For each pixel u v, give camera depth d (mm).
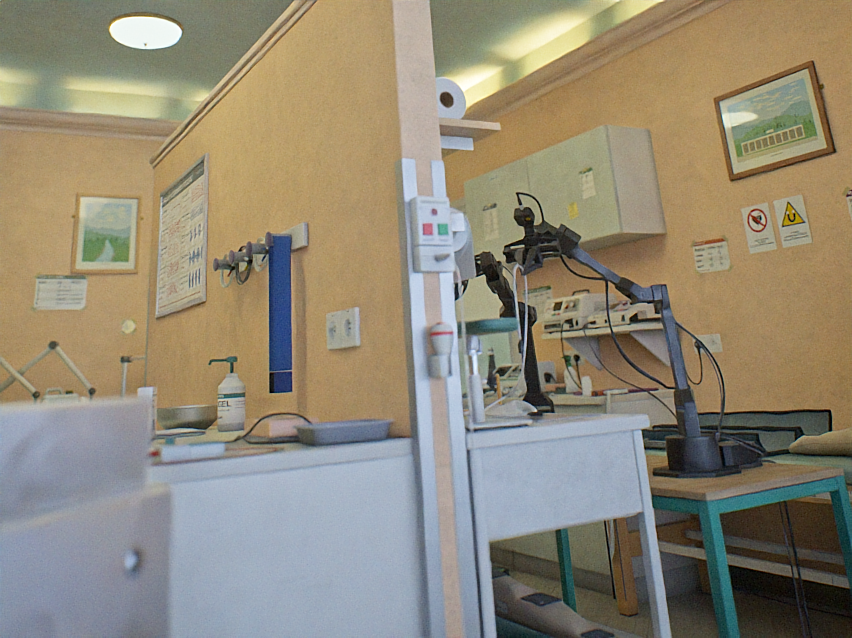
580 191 4418
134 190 5574
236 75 2839
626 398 3811
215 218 2896
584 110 4946
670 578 3612
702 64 4191
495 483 1602
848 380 3344
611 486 1723
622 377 4435
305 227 2138
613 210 4183
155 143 5747
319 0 2252
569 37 5147
